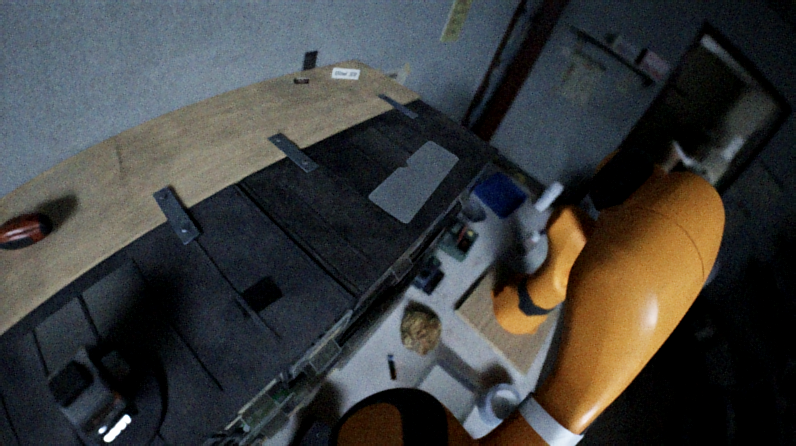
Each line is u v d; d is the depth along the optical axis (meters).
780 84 1.014
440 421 0.151
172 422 0.117
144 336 0.142
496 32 1.018
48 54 0.132
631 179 0.272
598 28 1.841
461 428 0.155
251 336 0.170
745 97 2.702
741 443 0.715
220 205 0.227
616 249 0.185
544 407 0.210
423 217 0.287
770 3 0.793
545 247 1.102
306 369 0.254
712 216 0.168
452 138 0.407
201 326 0.162
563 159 2.562
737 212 1.635
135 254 0.173
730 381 1.153
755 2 0.900
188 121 0.281
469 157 0.386
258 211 0.236
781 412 0.567
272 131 0.309
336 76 0.431
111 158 0.216
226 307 0.176
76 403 0.072
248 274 0.198
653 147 4.594
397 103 0.425
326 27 0.405
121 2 0.165
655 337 0.155
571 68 2.137
